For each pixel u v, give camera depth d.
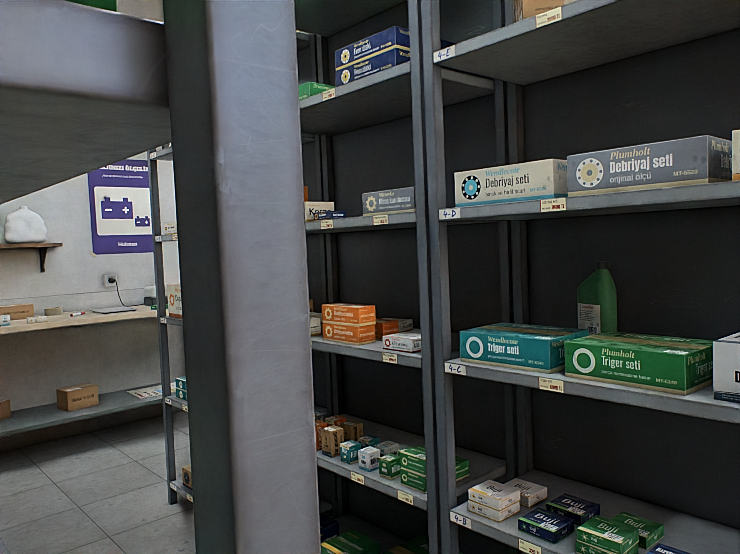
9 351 4.001
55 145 0.282
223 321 0.194
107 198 4.397
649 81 1.531
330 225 1.909
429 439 1.646
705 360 1.217
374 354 1.794
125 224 4.484
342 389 2.558
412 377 2.242
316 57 2.503
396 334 1.822
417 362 1.662
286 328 0.208
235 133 0.194
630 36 1.399
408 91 1.816
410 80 1.693
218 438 0.201
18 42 0.184
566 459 1.782
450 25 1.996
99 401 4.102
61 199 4.197
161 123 0.243
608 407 1.672
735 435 1.439
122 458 3.751
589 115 1.656
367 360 2.429
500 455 1.962
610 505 1.598
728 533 1.430
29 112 0.216
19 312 3.829
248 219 0.197
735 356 1.096
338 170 2.485
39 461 3.768
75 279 4.263
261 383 0.201
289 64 0.207
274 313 0.204
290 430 0.209
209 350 0.202
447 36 2.009
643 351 1.218
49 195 4.147
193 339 0.211
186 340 0.215
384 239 2.305
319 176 2.533
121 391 4.370
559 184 1.366
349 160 2.428
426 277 1.613
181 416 4.642
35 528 2.842
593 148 1.654
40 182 0.419
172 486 3.003
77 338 4.276
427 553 1.991
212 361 0.201
